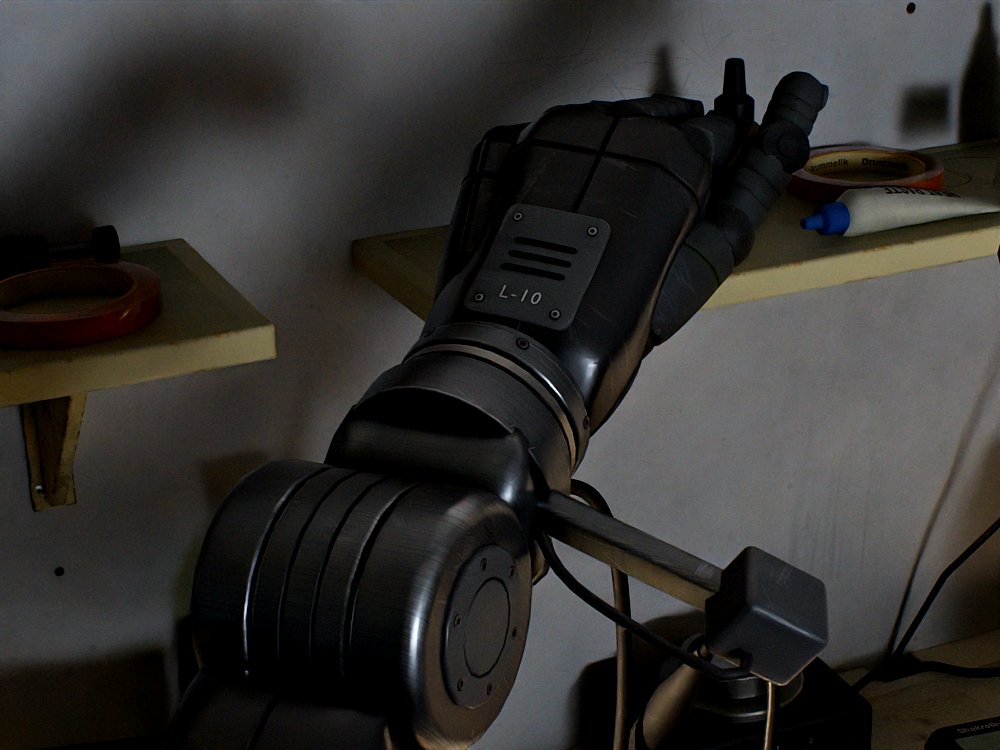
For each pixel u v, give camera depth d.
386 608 0.459
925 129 1.128
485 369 0.523
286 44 0.947
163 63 0.924
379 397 0.524
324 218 0.985
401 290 0.938
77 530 0.982
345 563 0.467
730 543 1.164
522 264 0.558
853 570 1.213
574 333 0.544
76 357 0.797
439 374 0.518
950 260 0.973
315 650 0.468
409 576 0.459
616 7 1.017
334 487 0.489
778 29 1.064
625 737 0.836
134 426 0.977
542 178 0.575
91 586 0.995
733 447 1.142
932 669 1.228
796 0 1.063
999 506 1.249
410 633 0.456
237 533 0.483
